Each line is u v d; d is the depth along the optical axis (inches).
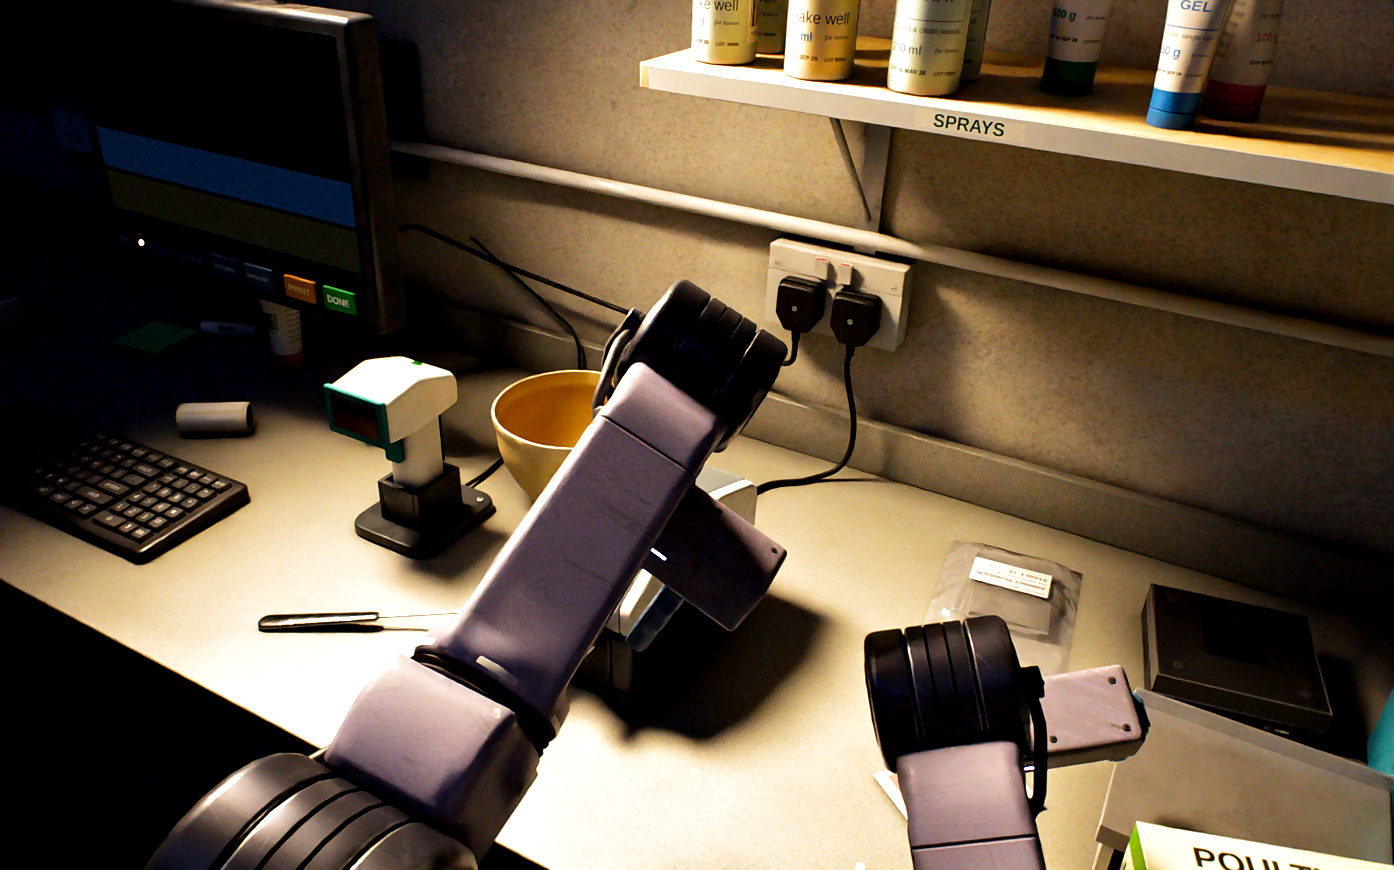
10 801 55.89
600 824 29.13
